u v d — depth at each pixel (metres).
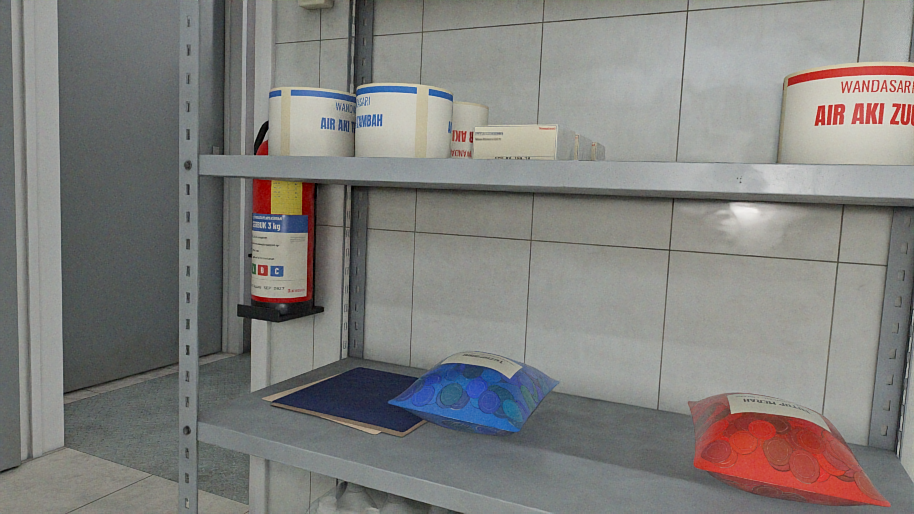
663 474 0.819
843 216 0.953
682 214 1.051
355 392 1.087
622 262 1.098
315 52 1.342
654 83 1.056
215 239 3.190
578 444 0.909
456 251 1.232
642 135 1.069
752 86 0.994
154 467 1.914
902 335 0.926
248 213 3.240
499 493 0.746
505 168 0.701
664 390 1.082
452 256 1.236
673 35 1.038
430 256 1.257
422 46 1.234
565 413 1.040
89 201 2.560
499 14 1.163
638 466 0.841
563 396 1.130
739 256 1.018
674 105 1.045
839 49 0.941
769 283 1.002
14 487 1.752
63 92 2.429
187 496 0.947
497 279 1.199
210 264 3.173
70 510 1.643
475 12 1.182
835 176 0.568
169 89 2.869
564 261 1.141
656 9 1.047
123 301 2.738
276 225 1.247
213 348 3.235
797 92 0.656
